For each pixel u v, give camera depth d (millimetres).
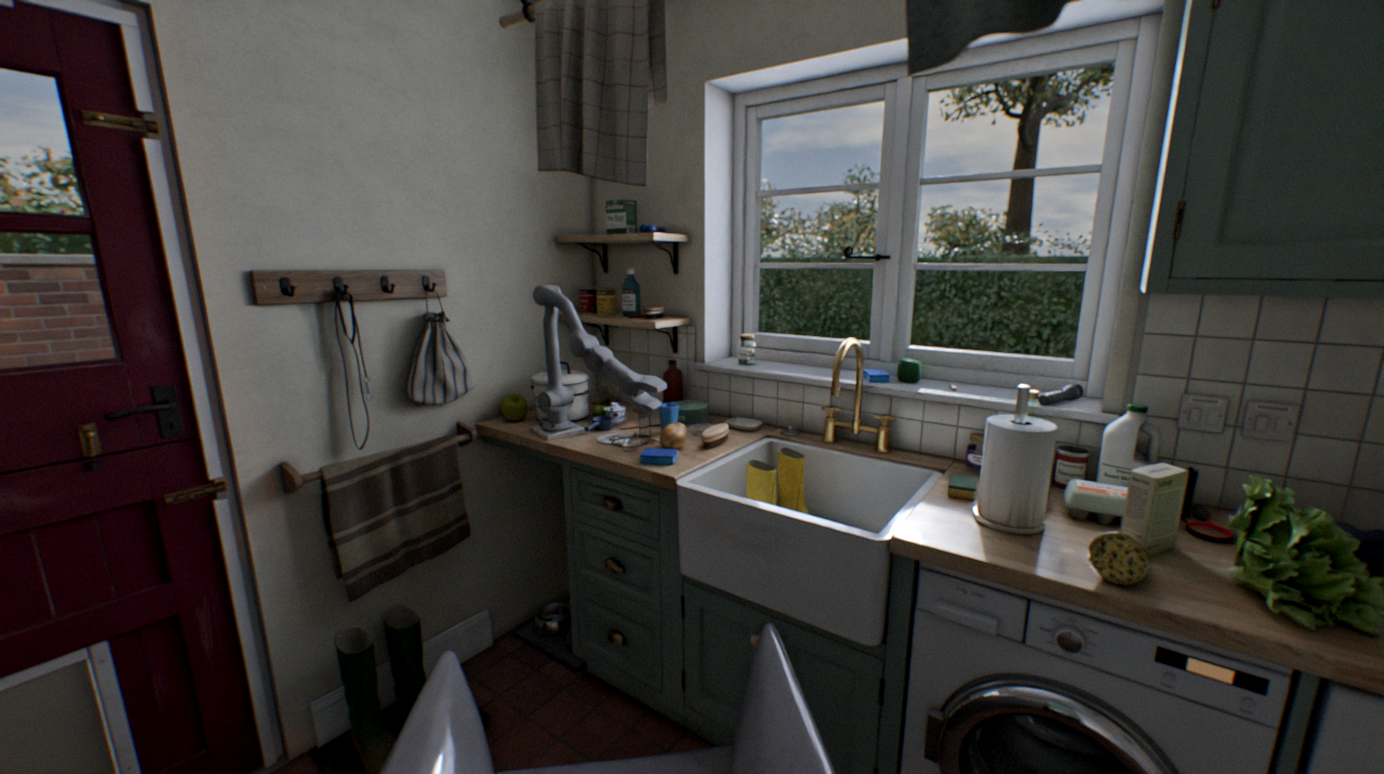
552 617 2418
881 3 1641
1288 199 1034
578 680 2073
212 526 1536
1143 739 1051
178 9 1332
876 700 1366
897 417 1817
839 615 1333
